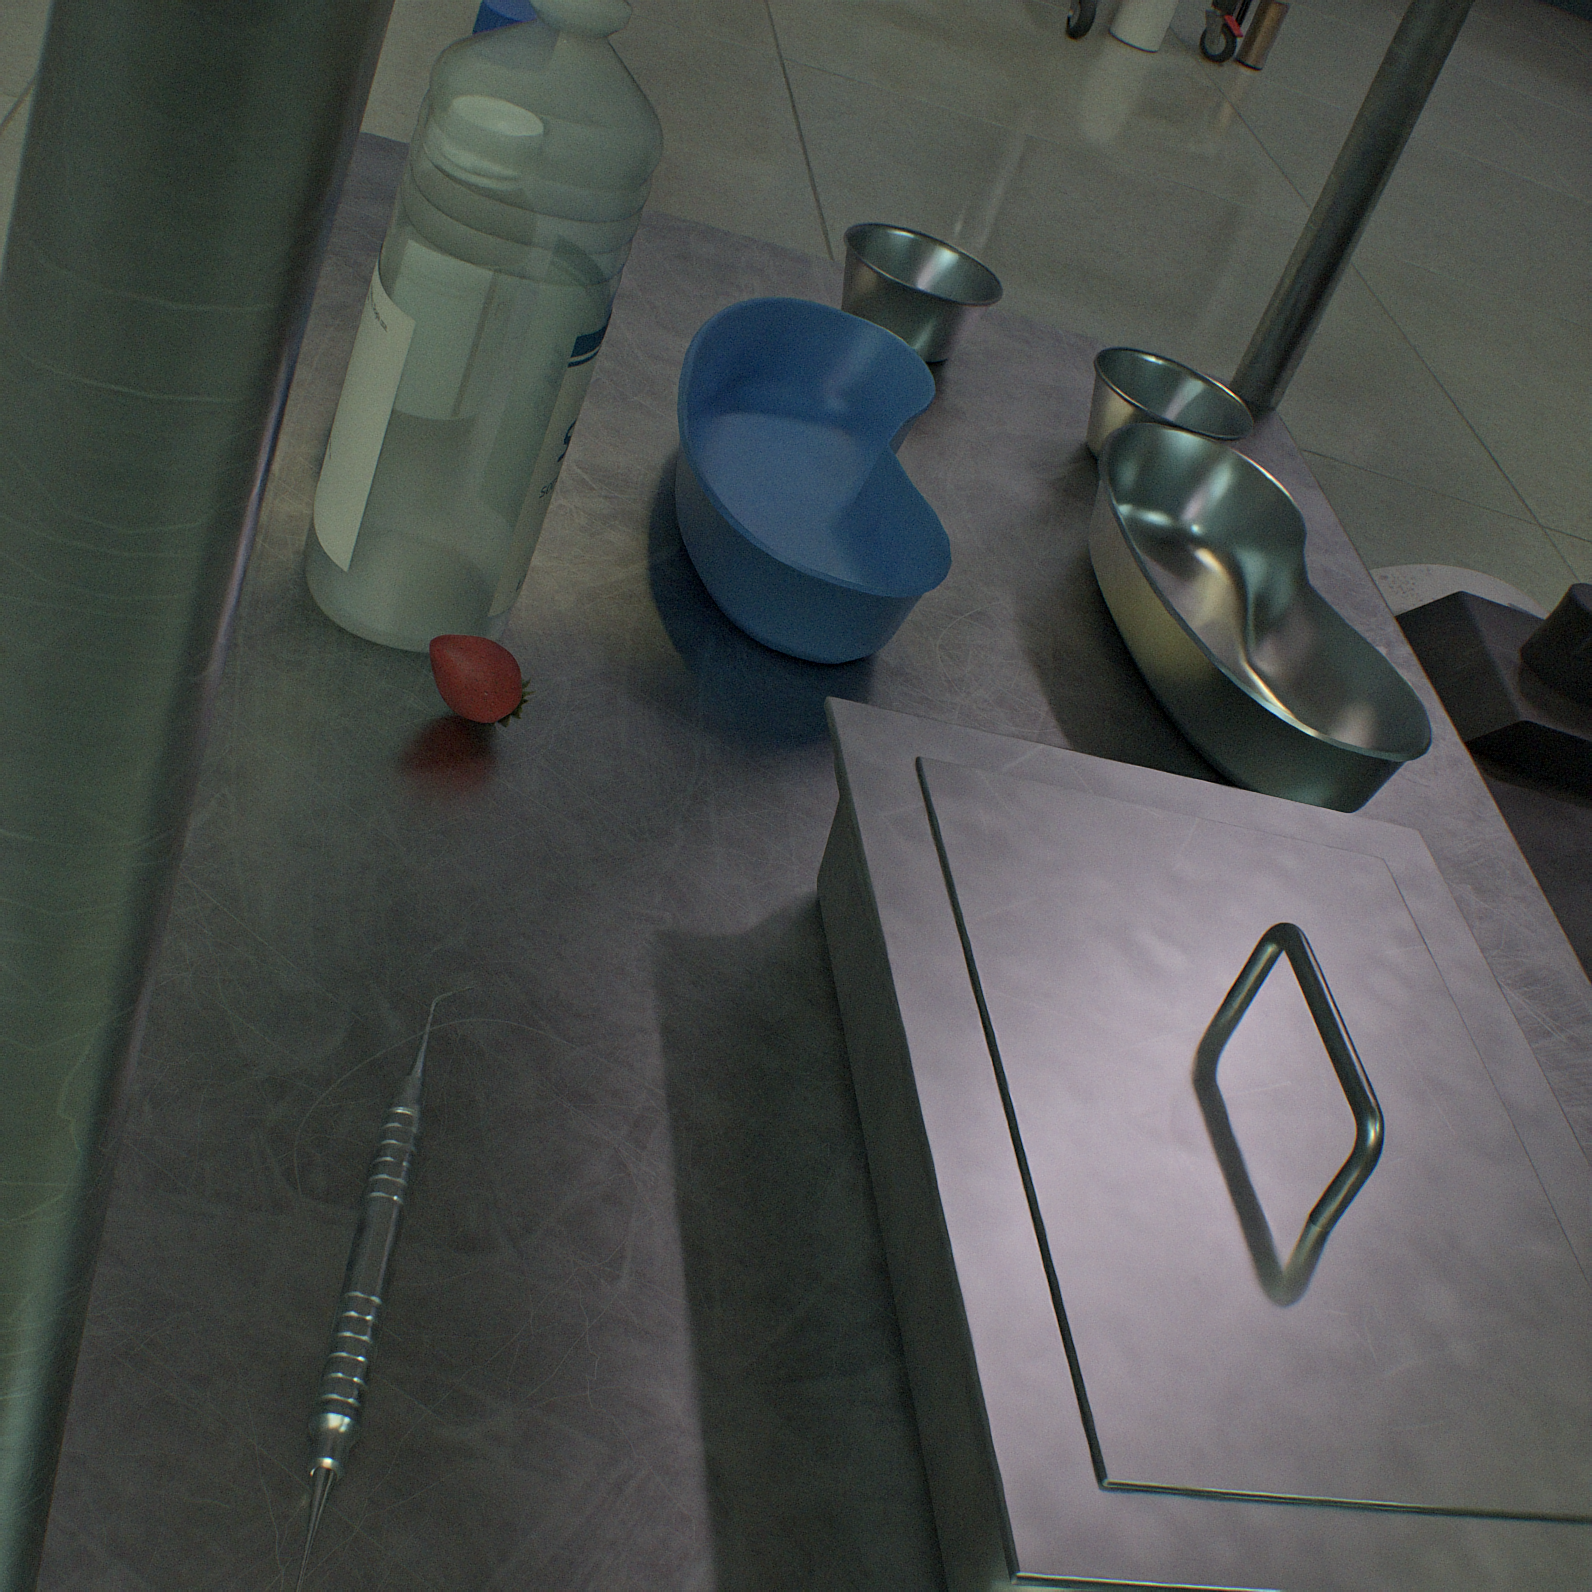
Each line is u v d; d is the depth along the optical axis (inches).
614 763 23.62
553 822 22.44
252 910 19.91
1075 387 36.74
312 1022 19.01
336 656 23.56
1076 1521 14.65
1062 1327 16.15
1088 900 20.75
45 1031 7.89
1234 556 32.43
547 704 24.11
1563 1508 16.04
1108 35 102.35
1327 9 130.02
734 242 37.10
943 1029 18.58
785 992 21.43
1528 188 107.80
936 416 33.83
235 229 6.18
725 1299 17.96
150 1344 15.73
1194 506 32.89
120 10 5.77
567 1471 16.04
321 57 5.98
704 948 21.58
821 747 25.18
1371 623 32.99
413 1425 15.93
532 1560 15.30
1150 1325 16.36
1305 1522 15.25
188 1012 18.61
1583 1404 17.10
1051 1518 14.61
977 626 28.73
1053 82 91.21
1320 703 29.20
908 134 78.04
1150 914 20.90
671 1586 15.48
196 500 6.73
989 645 28.42
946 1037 18.51
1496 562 63.22
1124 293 71.40
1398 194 96.22
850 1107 20.38
